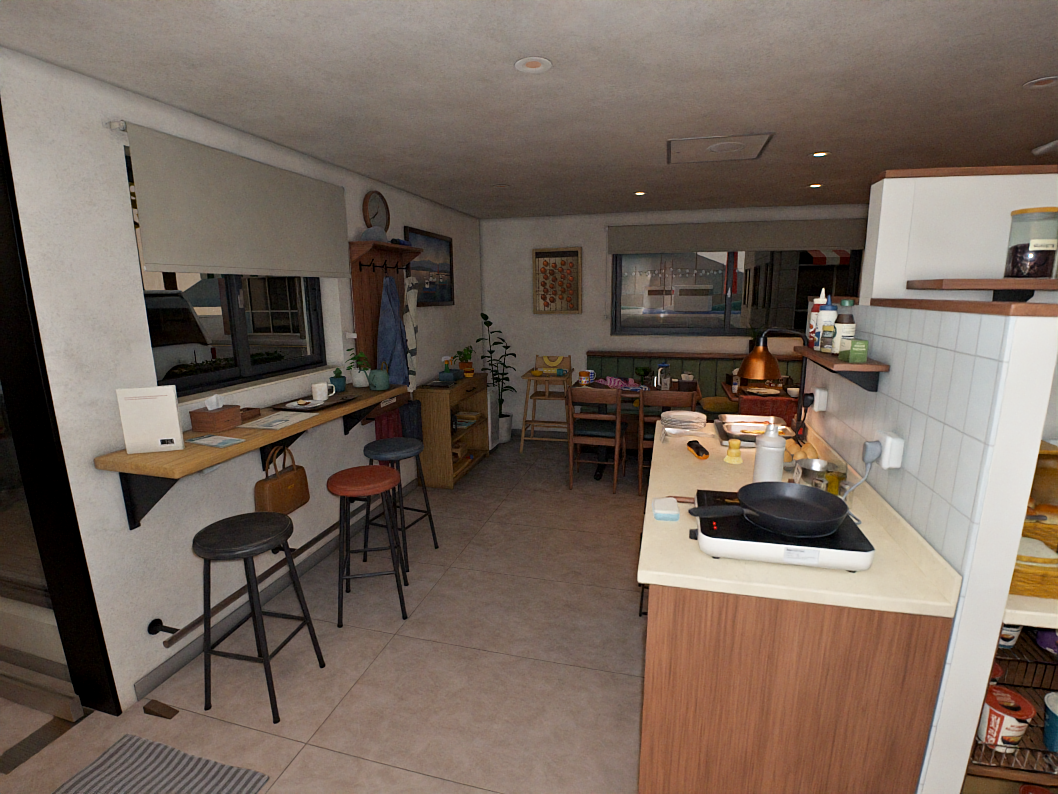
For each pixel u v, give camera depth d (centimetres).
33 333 149.9
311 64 158.8
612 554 294.3
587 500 371.7
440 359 432.6
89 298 165.4
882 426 135.3
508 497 378.7
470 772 158.7
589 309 495.3
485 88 181.2
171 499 198.0
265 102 189.2
